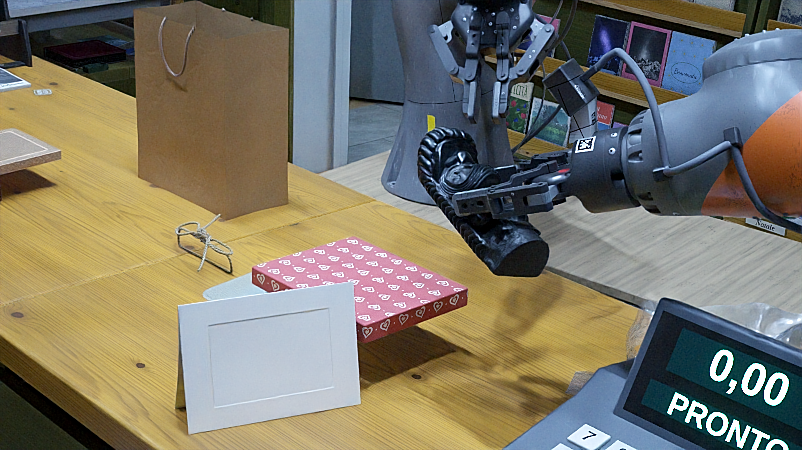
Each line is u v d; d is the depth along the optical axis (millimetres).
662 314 1179
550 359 1452
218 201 1806
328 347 1320
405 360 1436
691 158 1129
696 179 1131
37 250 1677
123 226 1764
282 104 1809
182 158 1857
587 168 1190
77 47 4425
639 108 3198
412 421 1314
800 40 1117
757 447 1092
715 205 1141
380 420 1314
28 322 1485
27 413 1475
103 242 1710
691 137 1130
